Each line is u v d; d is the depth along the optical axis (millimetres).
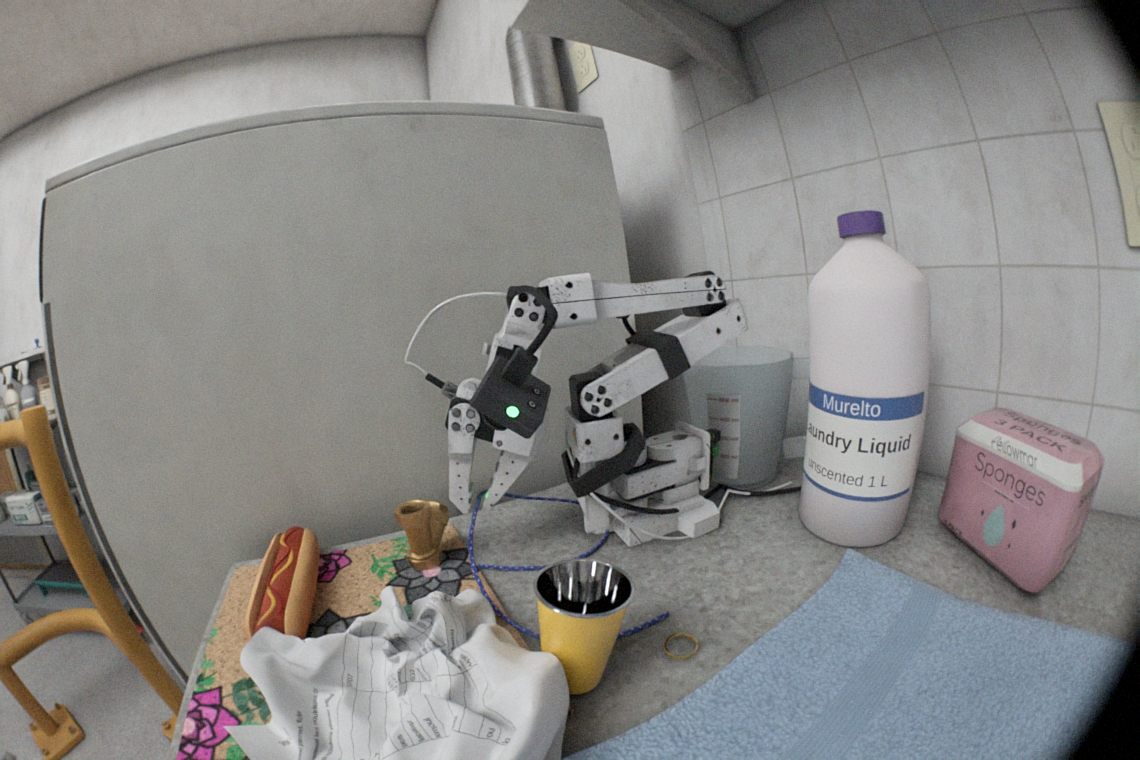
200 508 288
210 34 1025
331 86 1462
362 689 144
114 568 234
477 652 143
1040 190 83
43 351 799
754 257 404
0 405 760
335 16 1266
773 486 307
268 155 295
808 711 92
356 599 233
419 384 375
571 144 424
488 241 393
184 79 1126
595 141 438
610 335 462
